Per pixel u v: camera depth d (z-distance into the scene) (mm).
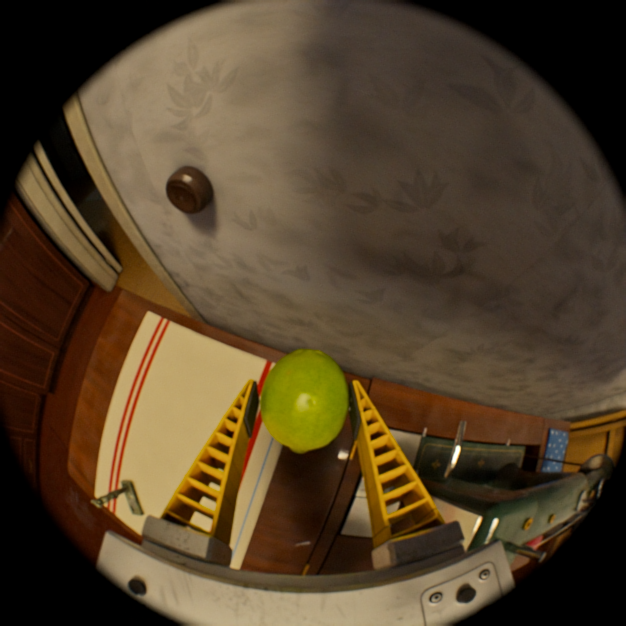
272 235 306
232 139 176
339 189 211
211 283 510
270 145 179
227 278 463
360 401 125
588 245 108
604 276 111
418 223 215
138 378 292
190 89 114
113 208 299
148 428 264
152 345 316
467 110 91
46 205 403
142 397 281
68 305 874
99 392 268
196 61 83
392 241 252
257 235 314
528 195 123
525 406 653
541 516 64
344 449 287
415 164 157
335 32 62
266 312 564
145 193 268
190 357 317
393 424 305
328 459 280
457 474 270
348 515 245
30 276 492
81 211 1500
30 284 503
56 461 570
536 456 266
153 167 216
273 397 127
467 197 163
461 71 62
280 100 131
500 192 139
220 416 289
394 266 288
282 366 137
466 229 194
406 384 773
